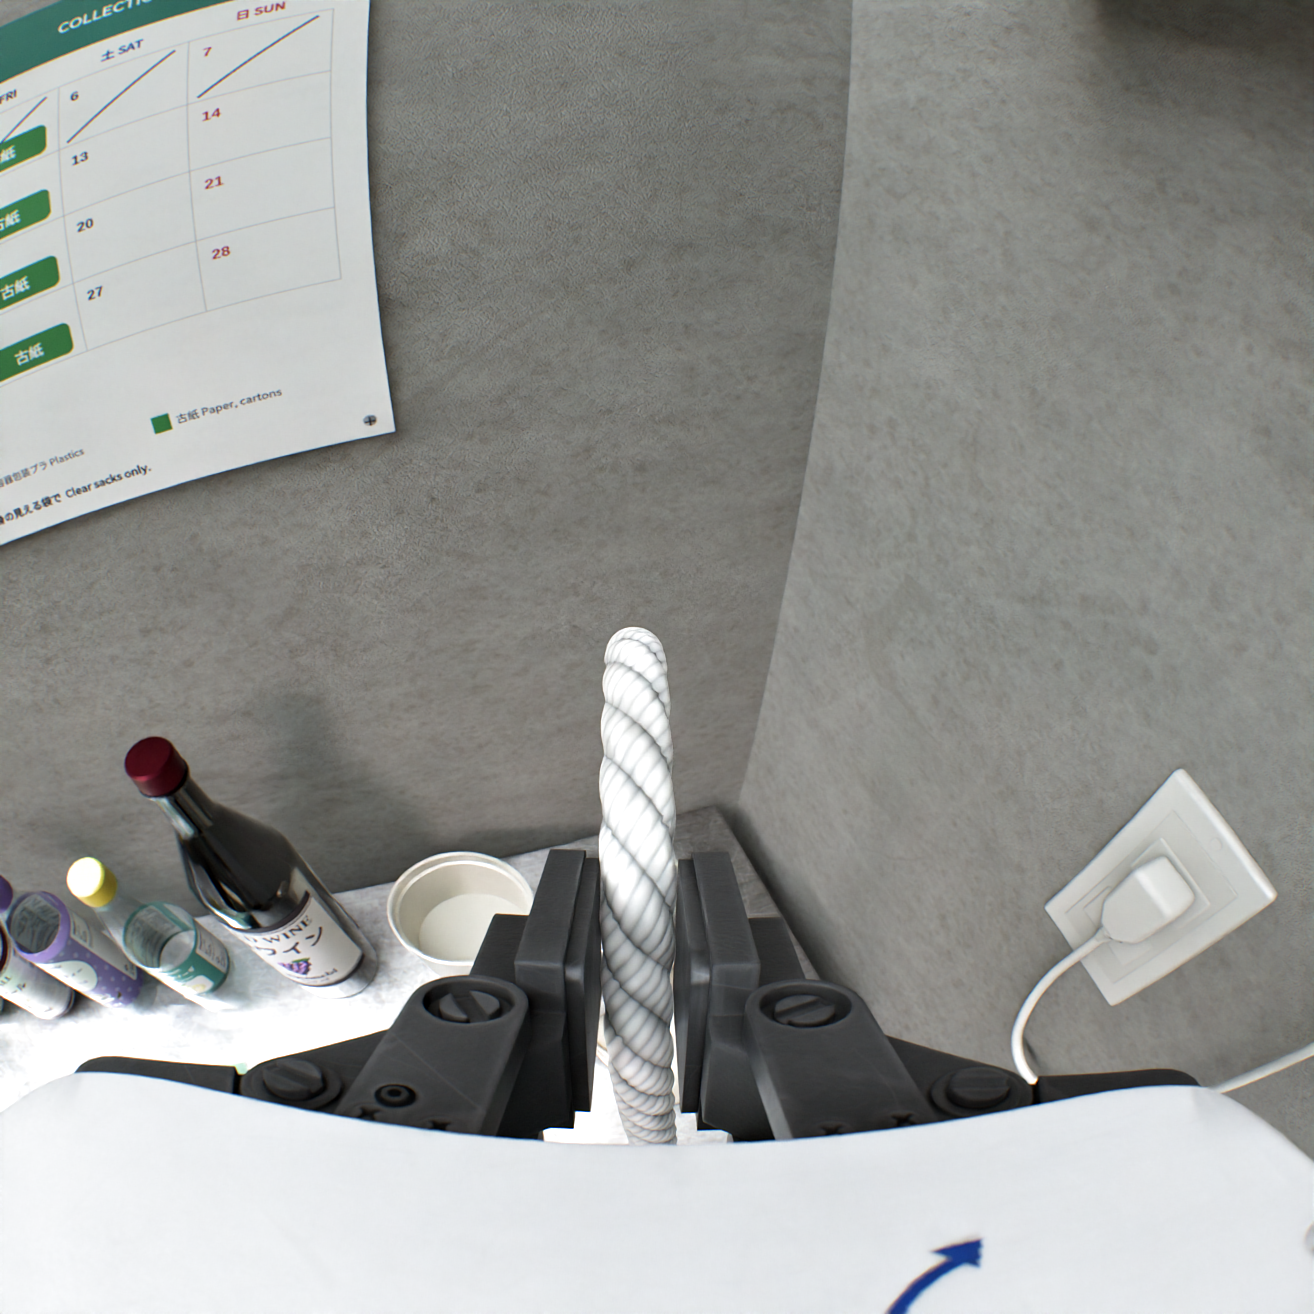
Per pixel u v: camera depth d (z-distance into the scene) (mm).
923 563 350
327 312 265
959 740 360
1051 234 198
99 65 119
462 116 215
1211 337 160
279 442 302
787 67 226
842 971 563
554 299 300
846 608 430
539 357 321
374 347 286
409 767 502
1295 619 166
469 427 337
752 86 233
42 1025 425
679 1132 438
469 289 283
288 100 178
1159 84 111
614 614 461
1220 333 156
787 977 88
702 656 517
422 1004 70
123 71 128
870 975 515
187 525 315
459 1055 61
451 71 194
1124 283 181
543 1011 79
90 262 196
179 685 381
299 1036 475
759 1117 70
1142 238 163
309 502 334
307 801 492
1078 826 287
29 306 194
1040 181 187
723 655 524
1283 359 138
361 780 495
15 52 86
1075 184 174
